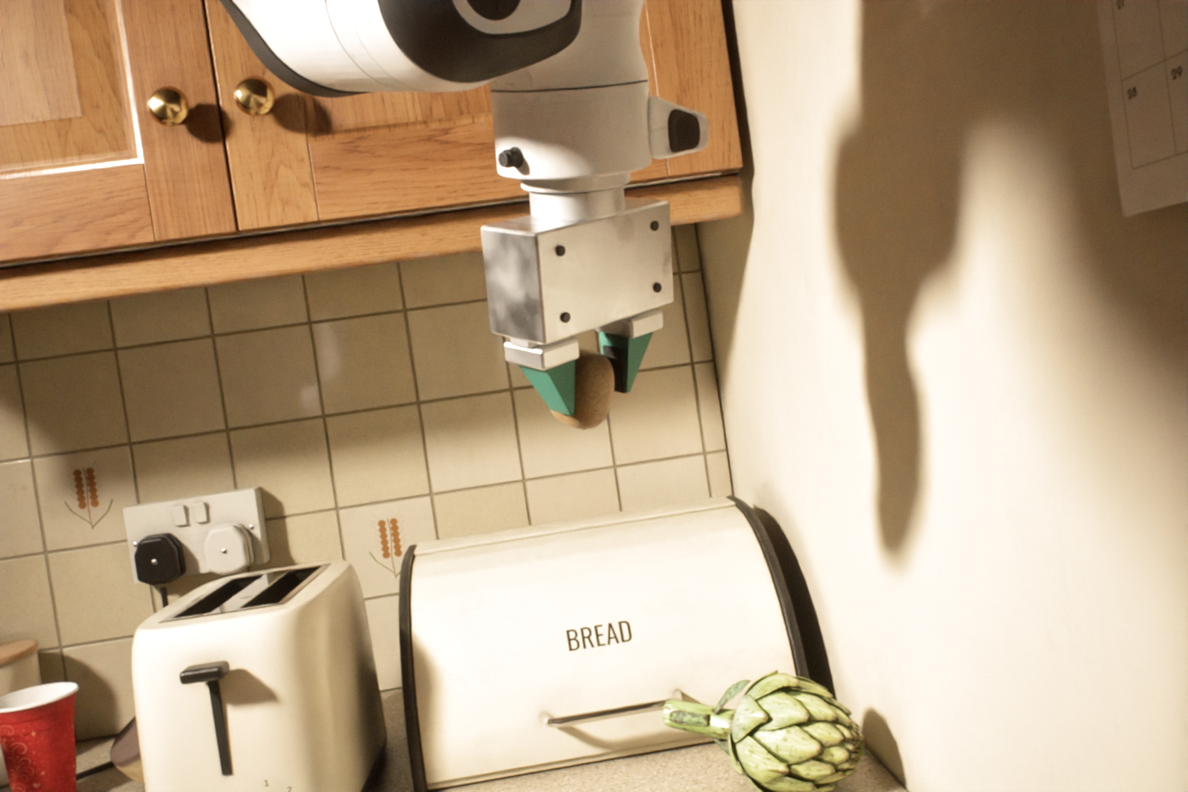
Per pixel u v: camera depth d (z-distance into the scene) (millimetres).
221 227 955
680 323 1308
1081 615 520
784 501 1073
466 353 1286
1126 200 423
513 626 990
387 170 967
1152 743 474
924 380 671
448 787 952
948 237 607
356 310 1275
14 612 1245
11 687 1139
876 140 694
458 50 496
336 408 1274
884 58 662
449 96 976
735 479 1299
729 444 1305
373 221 1000
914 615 750
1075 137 466
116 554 1254
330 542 1275
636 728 958
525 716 954
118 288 969
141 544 1199
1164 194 399
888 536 780
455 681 962
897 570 771
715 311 1274
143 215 949
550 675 965
